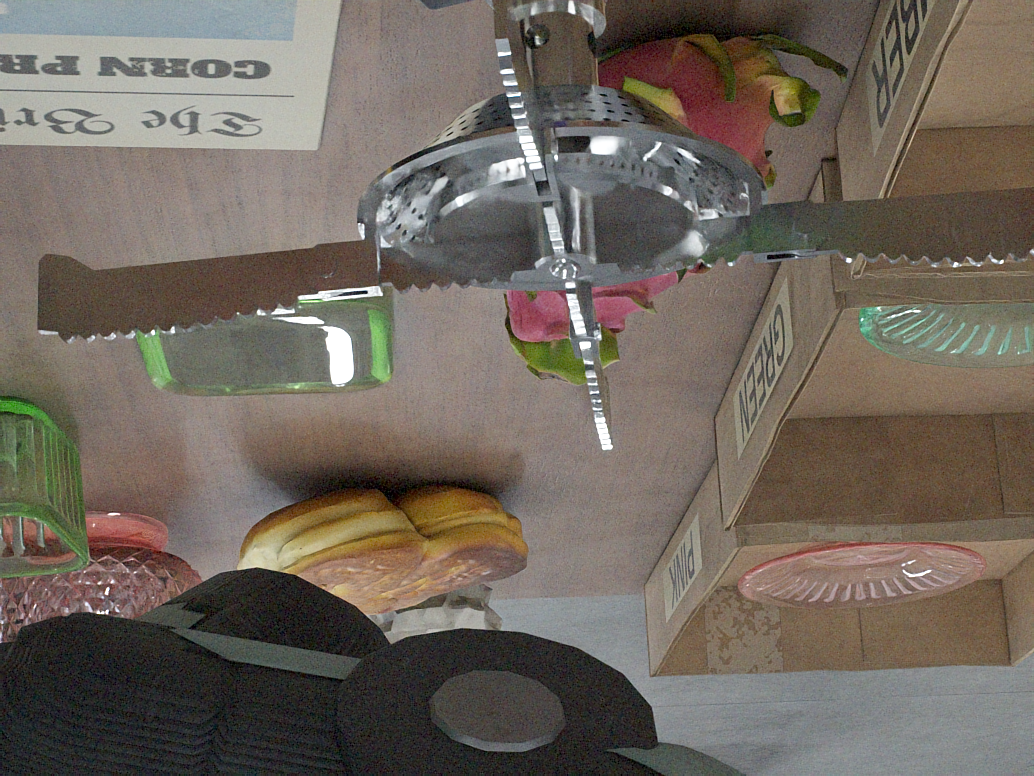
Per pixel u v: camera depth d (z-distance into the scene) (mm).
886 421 1157
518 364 1073
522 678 157
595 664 160
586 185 353
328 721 152
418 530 1226
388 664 157
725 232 366
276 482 1226
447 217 361
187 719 152
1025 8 764
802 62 801
